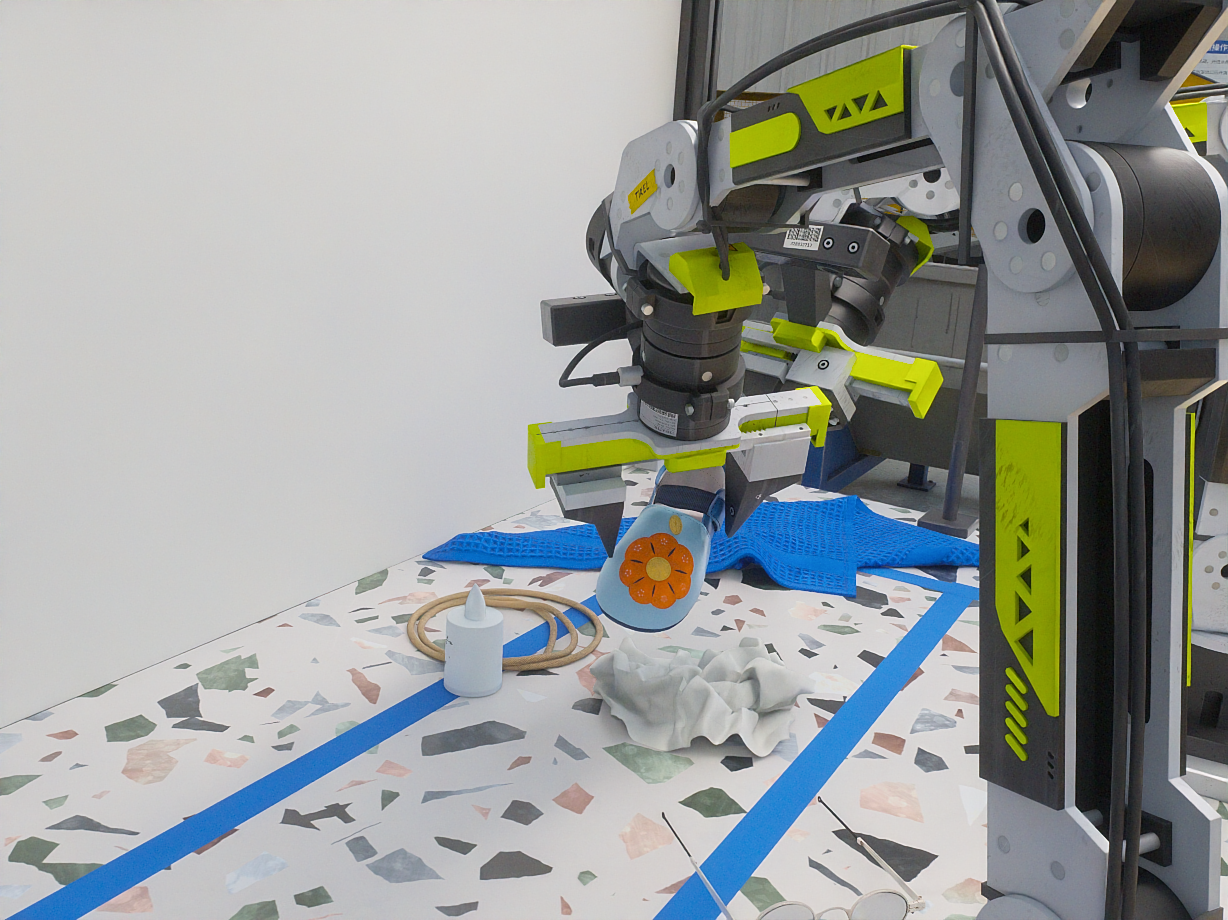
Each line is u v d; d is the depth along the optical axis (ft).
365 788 2.528
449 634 2.943
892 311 10.490
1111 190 1.192
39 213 2.506
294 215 3.134
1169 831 1.368
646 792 2.585
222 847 2.293
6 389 2.519
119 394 2.768
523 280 4.115
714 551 3.930
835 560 4.012
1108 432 1.407
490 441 4.130
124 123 2.641
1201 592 2.776
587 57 4.191
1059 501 1.260
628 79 4.459
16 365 2.528
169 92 2.726
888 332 10.548
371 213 3.388
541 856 2.333
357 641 3.231
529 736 2.789
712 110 1.812
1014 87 1.171
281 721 2.781
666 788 2.606
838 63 20.784
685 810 2.526
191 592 3.077
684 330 2.064
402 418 3.688
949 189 2.602
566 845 2.375
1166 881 1.382
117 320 2.724
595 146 4.350
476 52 3.655
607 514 2.302
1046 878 1.326
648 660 3.169
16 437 2.560
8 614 2.626
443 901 2.179
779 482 2.389
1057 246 1.233
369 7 3.224
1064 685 1.282
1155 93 1.331
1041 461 1.272
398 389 3.644
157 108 2.707
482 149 3.774
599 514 2.294
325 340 3.326
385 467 3.662
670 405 2.144
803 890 2.281
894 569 4.064
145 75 2.663
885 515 4.657
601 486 2.255
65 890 2.137
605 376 2.149
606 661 2.975
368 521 3.641
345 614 3.400
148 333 2.805
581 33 4.130
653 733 2.817
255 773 2.556
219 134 2.872
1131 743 1.188
